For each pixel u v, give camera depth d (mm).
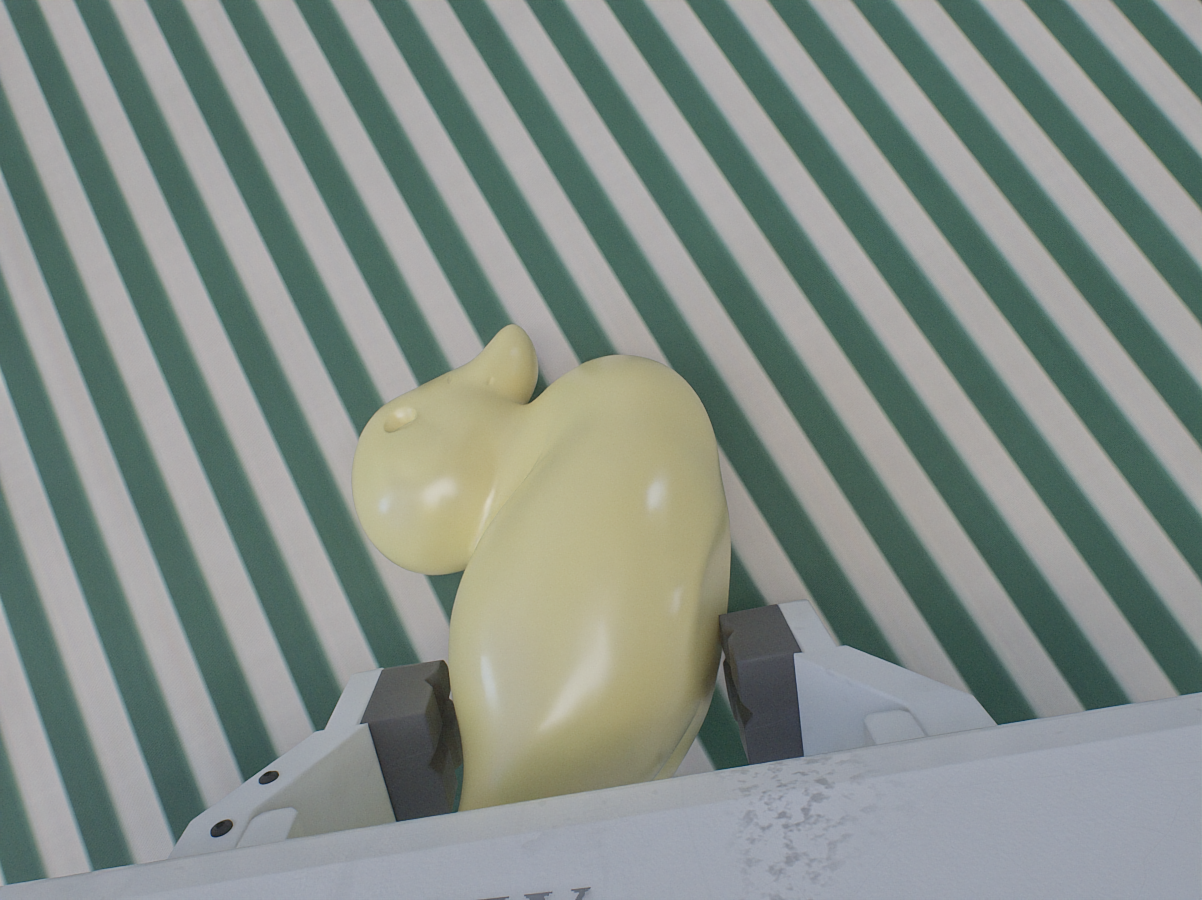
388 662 151
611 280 166
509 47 181
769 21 178
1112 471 150
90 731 151
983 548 148
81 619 157
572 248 168
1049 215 162
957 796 70
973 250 162
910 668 144
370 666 151
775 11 178
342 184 175
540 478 115
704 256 165
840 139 170
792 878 65
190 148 180
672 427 120
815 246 164
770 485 153
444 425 132
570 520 107
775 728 115
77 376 169
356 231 172
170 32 188
